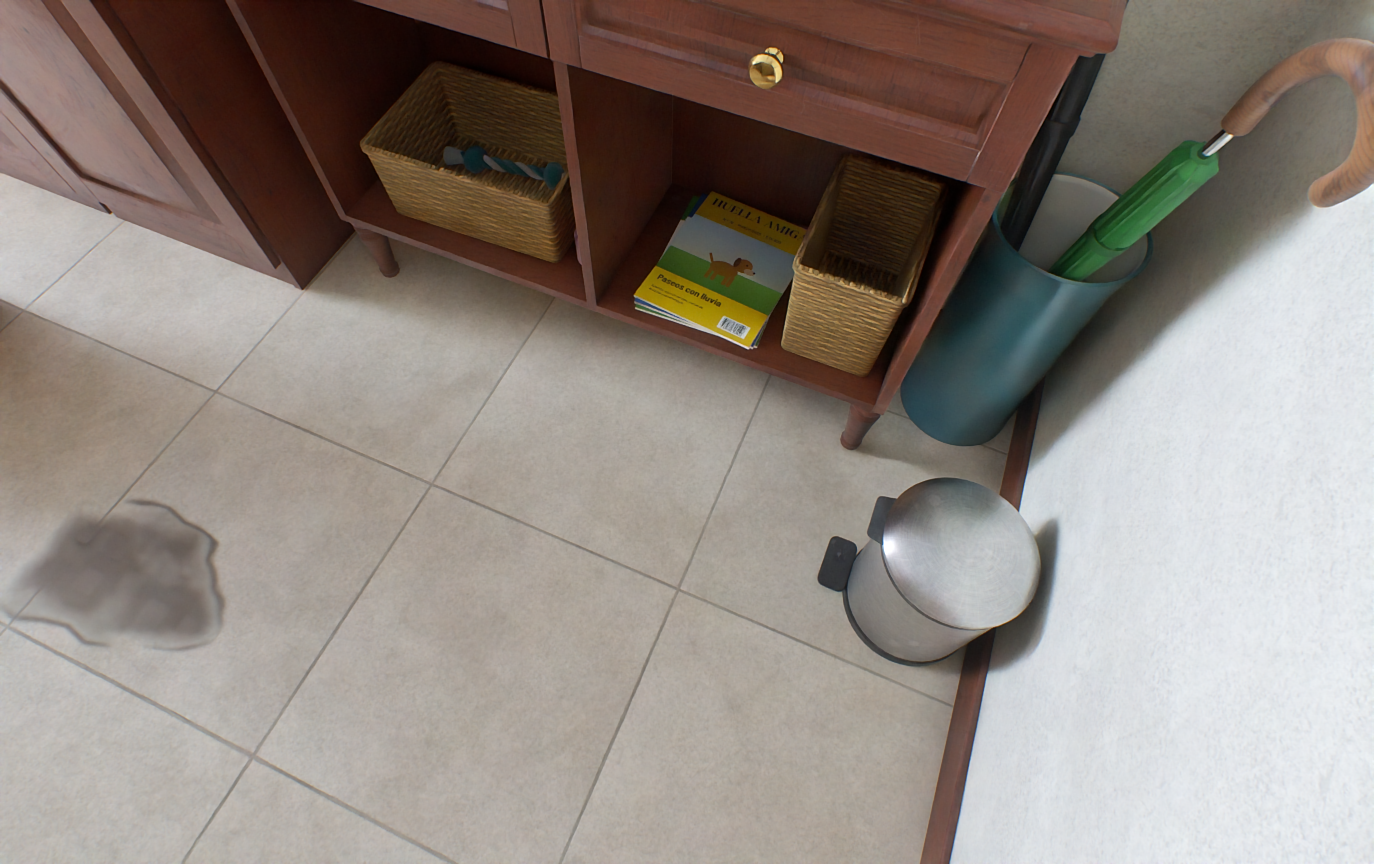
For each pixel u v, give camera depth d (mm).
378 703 1037
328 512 1180
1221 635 549
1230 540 581
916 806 986
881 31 619
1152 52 852
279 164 1249
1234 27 800
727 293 1179
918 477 1234
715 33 684
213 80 1082
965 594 869
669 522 1184
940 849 900
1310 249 621
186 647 1068
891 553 906
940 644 962
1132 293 994
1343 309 550
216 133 1117
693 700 1048
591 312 1395
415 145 1259
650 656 1077
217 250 1421
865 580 1010
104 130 1157
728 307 1165
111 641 1072
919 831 971
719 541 1170
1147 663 632
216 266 1432
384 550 1150
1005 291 959
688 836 963
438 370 1322
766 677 1066
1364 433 483
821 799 988
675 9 685
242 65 1118
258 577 1124
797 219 1275
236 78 1116
